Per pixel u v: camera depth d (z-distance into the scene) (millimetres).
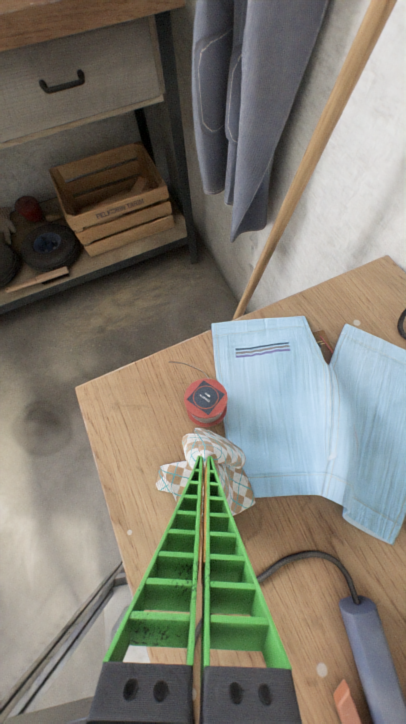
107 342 1195
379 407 311
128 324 1226
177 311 1244
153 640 102
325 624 244
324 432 281
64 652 521
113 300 1276
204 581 115
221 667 86
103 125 1137
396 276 381
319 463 285
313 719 223
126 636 97
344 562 261
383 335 348
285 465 292
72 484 986
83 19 505
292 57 364
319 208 501
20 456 1027
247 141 445
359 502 275
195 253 1279
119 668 83
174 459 300
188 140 975
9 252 1078
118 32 562
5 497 976
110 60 593
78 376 1140
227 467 276
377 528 268
